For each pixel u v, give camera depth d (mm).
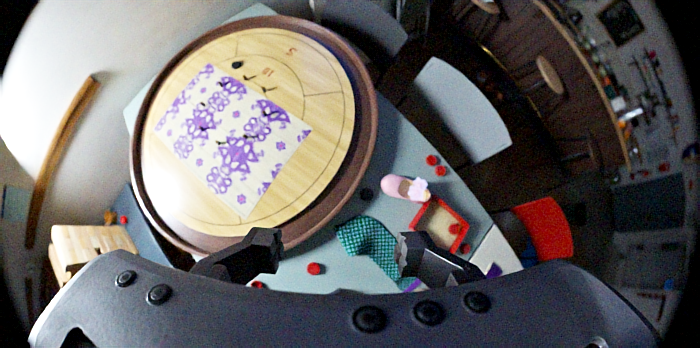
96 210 523
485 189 1365
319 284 445
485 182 1376
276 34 526
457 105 622
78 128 285
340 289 437
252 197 440
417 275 85
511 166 1446
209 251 415
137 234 627
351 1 592
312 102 497
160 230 378
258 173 450
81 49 157
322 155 476
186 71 472
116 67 318
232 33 526
